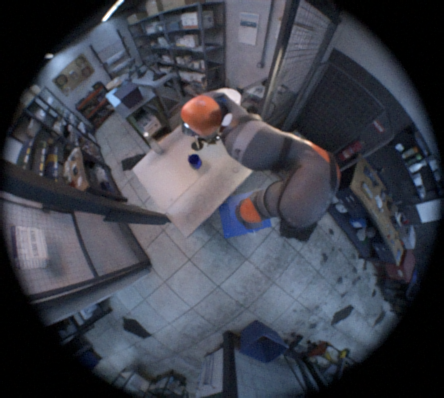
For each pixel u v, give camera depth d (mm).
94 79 1685
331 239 1679
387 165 827
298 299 1446
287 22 198
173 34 1439
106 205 364
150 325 1345
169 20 1103
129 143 2291
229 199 1075
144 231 1811
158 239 1778
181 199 961
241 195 1081
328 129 1346
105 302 1405
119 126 2480
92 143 2134
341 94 857
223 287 1575
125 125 2467
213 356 986
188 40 1192
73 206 237
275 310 1423
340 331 1065
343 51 467
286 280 1559
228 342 1091
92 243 1066
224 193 965
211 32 1149
